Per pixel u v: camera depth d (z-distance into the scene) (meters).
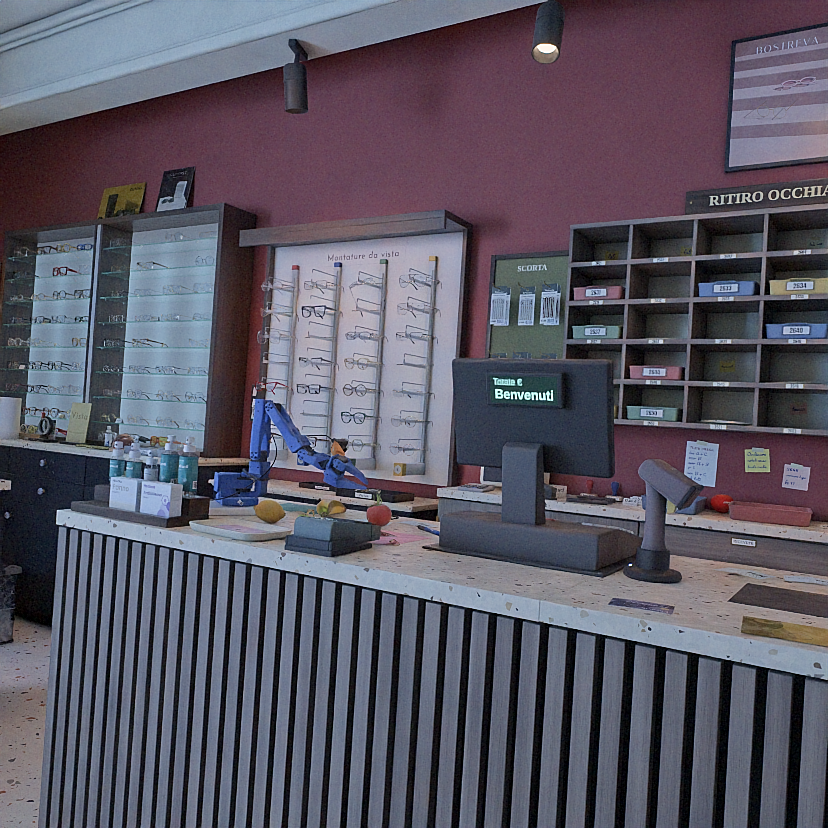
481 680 1.119
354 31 2.928
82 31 3.641
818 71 2.536
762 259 2.388
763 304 2.381
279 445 3.675
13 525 4.034
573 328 2.699
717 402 2.659
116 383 4.237
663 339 2.532
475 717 1.122
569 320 2.722
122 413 4.255
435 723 1.162
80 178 4.609
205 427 3.648
